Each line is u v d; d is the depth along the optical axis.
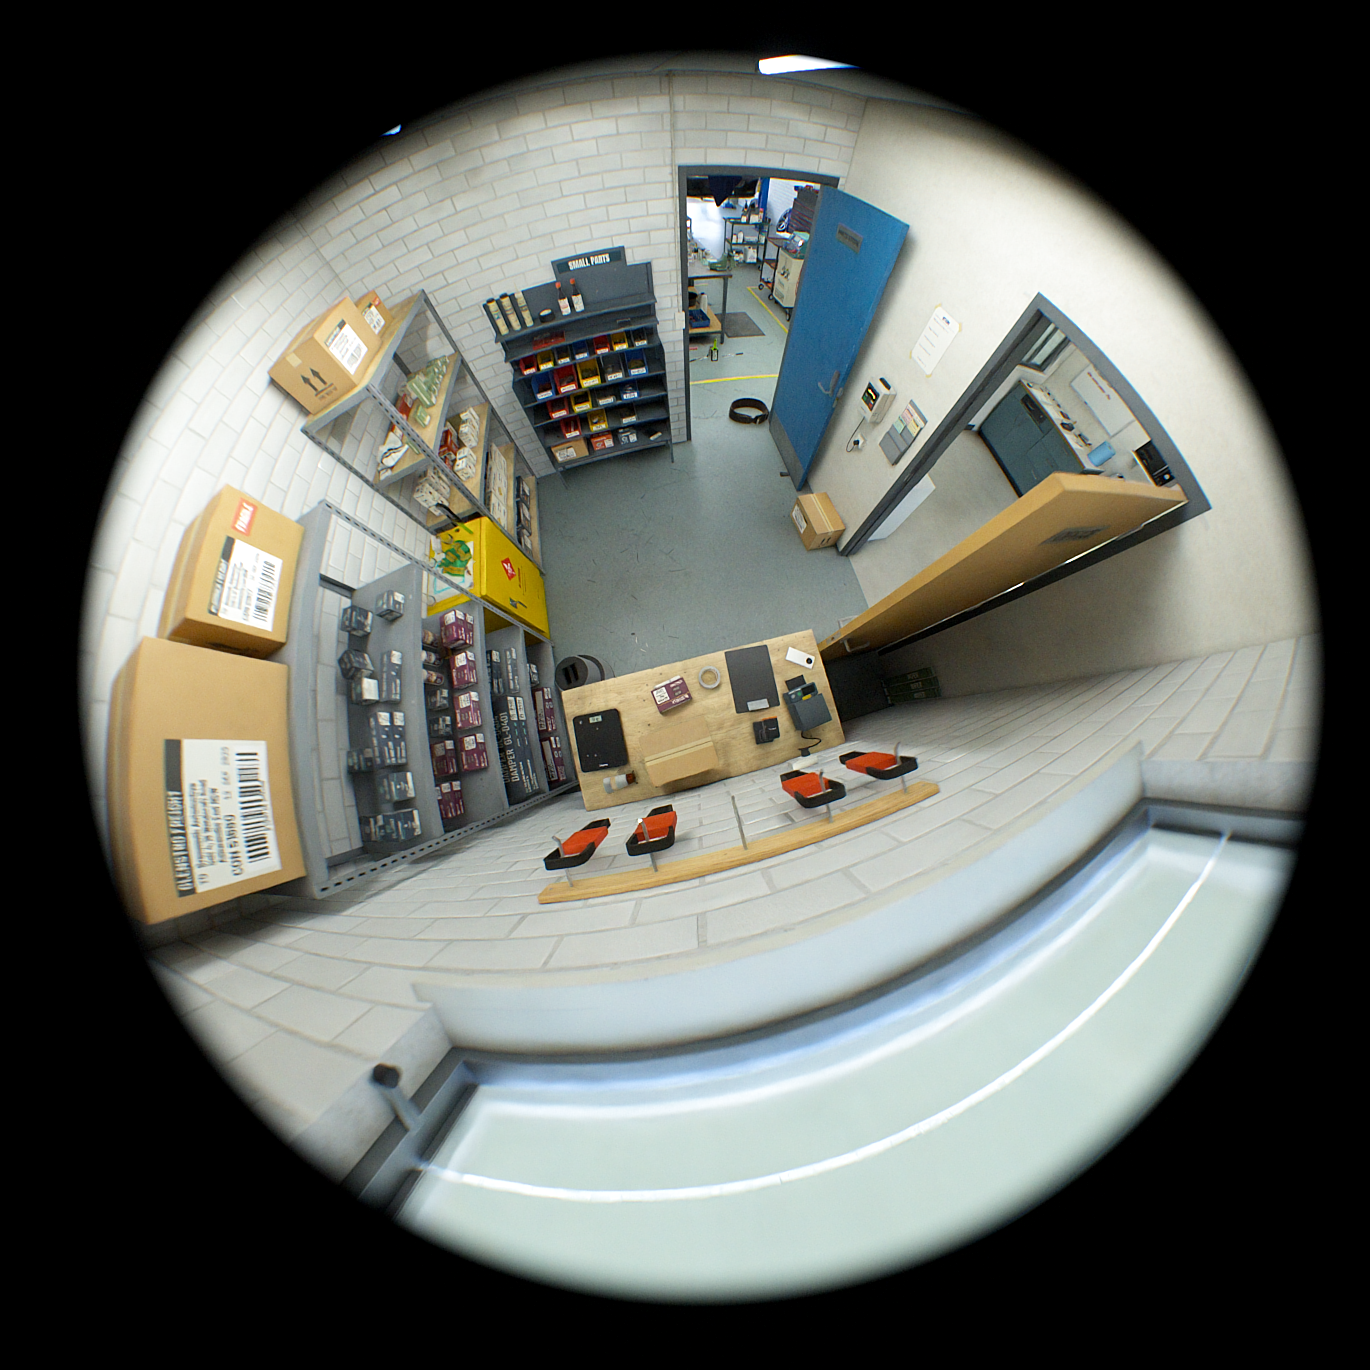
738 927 0.353
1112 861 0.250
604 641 2.435
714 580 2.530
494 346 1.435
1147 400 0.370
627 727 1.436
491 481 1.870
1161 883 0.171
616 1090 0.206
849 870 0.415
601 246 1.053
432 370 1.177
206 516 0.310
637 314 1.526
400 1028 0.188
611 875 0.569
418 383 1.061
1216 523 0.315
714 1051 0.225
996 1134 0.079
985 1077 0.125
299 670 0.518
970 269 0.633
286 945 0.293
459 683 1.321
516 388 1.667
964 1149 0.080
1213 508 0.311
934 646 1.779
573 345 1.620
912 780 0.678
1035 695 0.961
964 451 2.913
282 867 0.371
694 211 4.793
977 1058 0.145
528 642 2.357
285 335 0.482
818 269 1.237
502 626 1.954
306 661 0.541
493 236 0.817
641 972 0.266
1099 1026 0.104
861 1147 0.113
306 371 0.540
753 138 0.570
